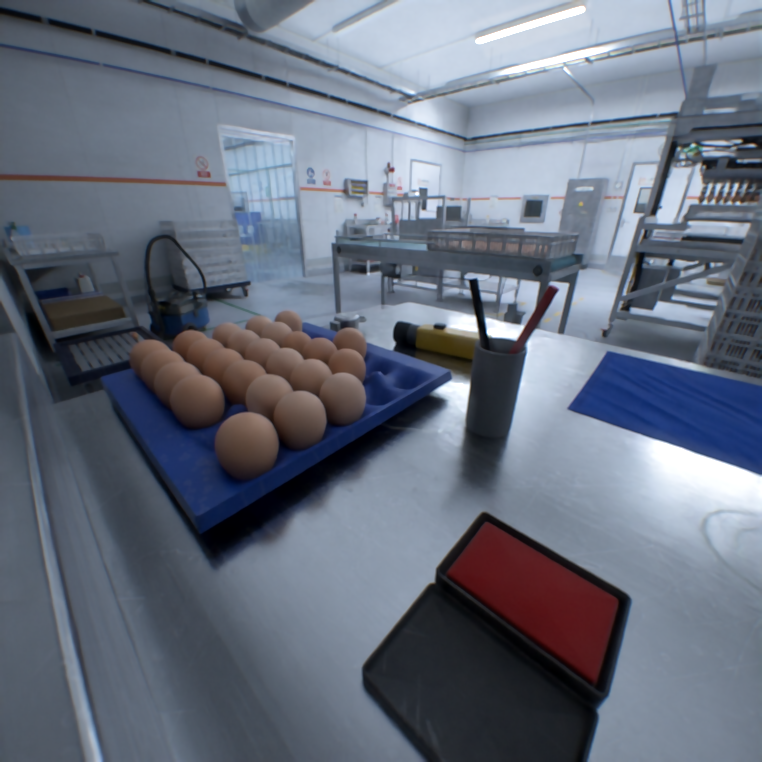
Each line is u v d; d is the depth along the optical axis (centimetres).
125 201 396.5
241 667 15.6
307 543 21.9
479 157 843.3
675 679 15.0
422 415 36.0
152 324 311.4
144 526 22.8
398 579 19.7
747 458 29.2
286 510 24.3
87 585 13.4
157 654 16.0
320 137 557.7
